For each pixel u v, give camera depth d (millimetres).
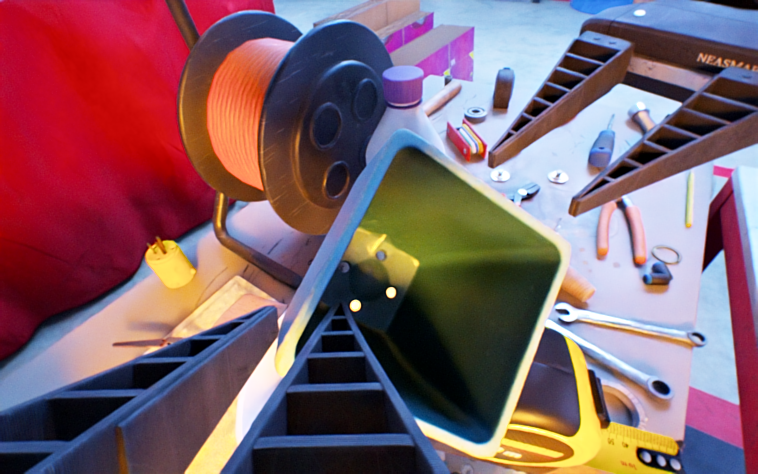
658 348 365
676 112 187
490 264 176
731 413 764
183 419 71
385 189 165
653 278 411
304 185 377
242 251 487
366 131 432
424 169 132
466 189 132
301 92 338
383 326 204
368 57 398
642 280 425
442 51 1386
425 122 328
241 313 335
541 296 141
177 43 1291
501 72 735
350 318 108
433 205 158
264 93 356
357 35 372
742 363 357
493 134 690
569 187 558
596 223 498
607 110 723
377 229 199
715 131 174
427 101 760
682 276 425
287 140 345
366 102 411
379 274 203
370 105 420
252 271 483
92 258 1294
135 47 1153
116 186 1316
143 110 1240
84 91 1131
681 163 182
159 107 1273
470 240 176
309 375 79
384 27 1417
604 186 173
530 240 147
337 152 401
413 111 318
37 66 1024
